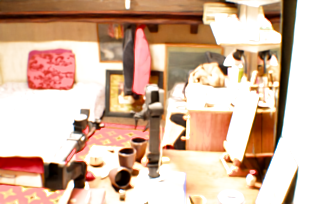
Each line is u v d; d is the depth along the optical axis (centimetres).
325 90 100.7
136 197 162.2
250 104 173.3
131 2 351.7
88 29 445.4
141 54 375.2
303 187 115.5
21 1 361.8
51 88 424.3
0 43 462.8
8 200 276.8
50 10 362.1
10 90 435.9
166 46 438.0
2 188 293.3
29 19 382.6
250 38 215.9
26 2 361.8
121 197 159.3
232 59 209.3
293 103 134.1
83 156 356.5
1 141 289.9
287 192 125.3
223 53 438.1
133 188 170.1
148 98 163.0
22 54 464.6
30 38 456.5
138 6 352.3
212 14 303.2
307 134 115.5
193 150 213.3
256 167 190.6
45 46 457.9
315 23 110.5
